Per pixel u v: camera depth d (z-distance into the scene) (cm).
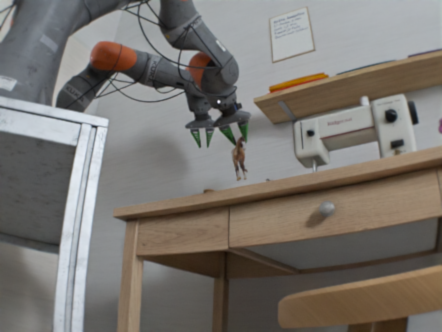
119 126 227.0
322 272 130.9
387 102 102.3
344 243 88.4
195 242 95.2
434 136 125.2
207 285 154.1
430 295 17.9
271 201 88.1
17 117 50.1
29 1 68.2
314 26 176.3
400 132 96.9
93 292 187.2
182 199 97.8
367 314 20.4
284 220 84.5
